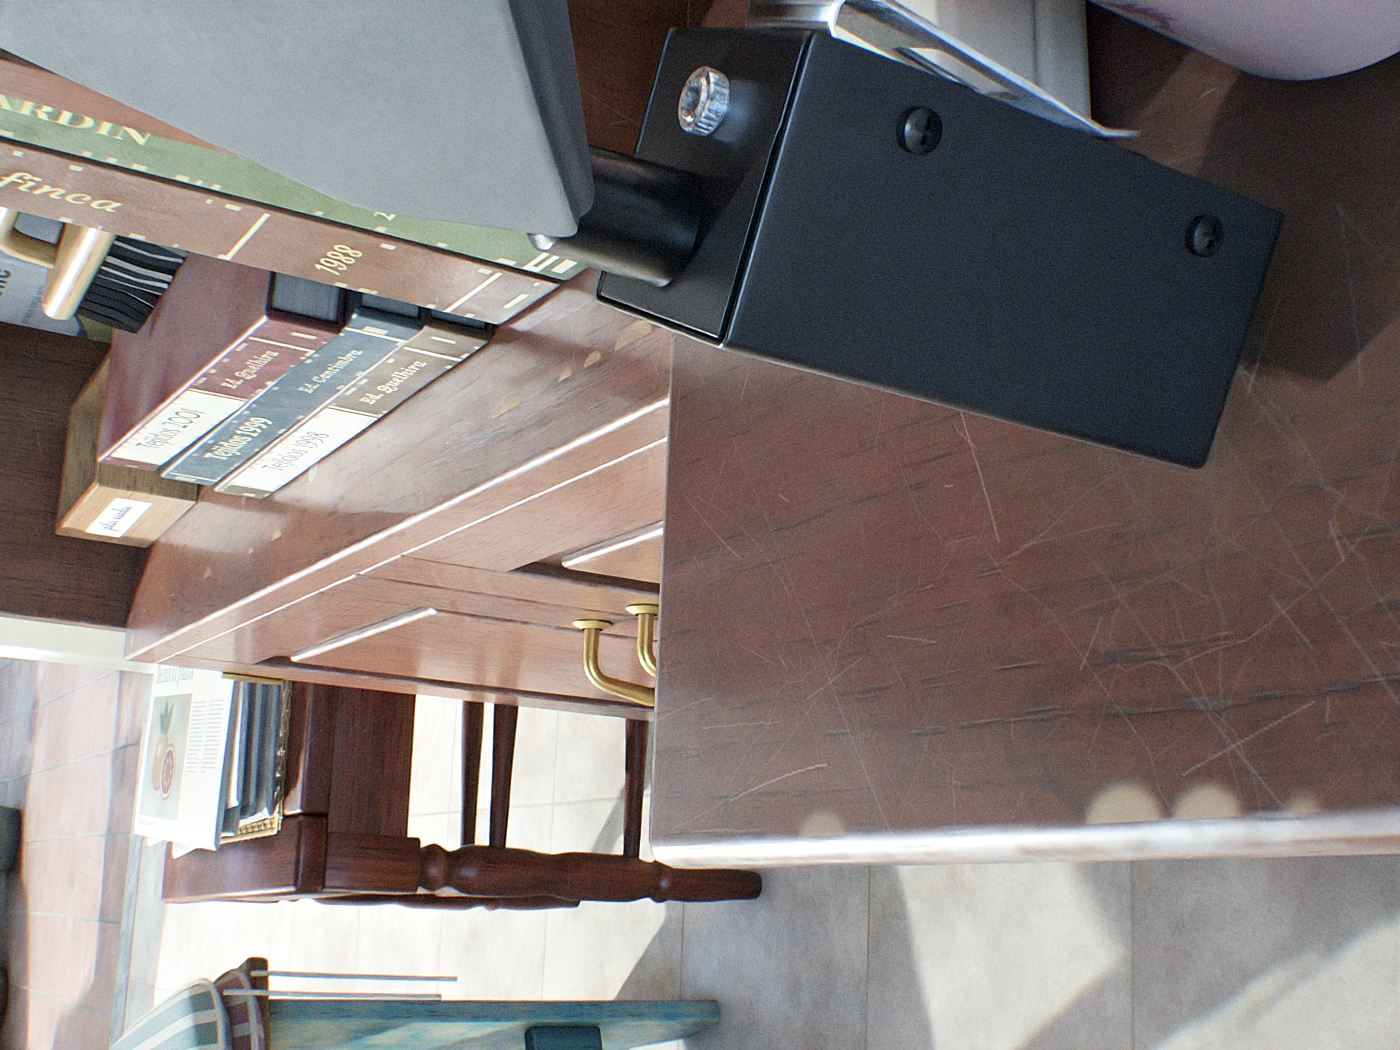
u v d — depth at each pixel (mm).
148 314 771
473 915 2073
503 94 66
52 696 4715
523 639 980
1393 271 218
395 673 1140
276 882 1332
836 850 305
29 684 5075
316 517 788
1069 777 255
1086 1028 1175
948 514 291
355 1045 1458
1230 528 236
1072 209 209
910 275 200
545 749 1973
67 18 66
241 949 2855
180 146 488
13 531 1079
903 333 202
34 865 4575
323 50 65
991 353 209
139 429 764
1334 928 1014
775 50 191
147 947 3397
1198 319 224
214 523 949
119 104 377
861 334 199
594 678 896
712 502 360
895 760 292
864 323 199
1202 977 1095
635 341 534
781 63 190
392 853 1348
